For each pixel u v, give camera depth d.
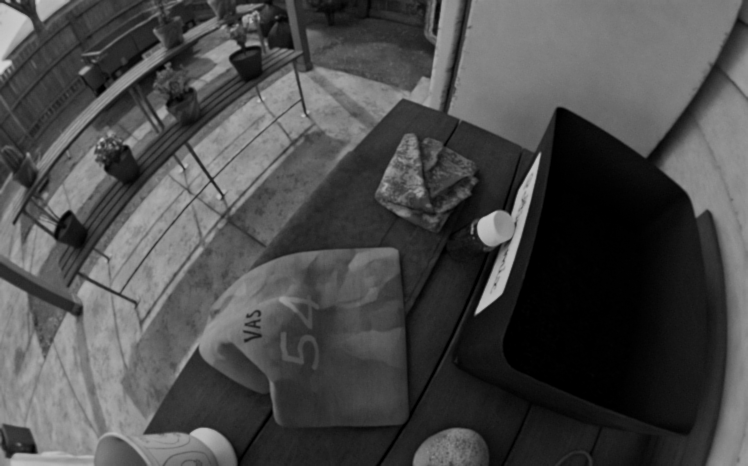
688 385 0.106
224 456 0.191
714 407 0.092
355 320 0.273
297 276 0.293
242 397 0.236
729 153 0.185
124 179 0.884
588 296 0.249
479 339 0.181
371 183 0.369
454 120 0.446
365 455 0.211
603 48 0.342
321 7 2.399
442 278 0.305
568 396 0.116
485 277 0.297
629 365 0.201
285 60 1.362
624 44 0.303
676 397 0.113
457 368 0.254
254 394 0.239
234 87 1.238
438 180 0.356
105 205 0.868
